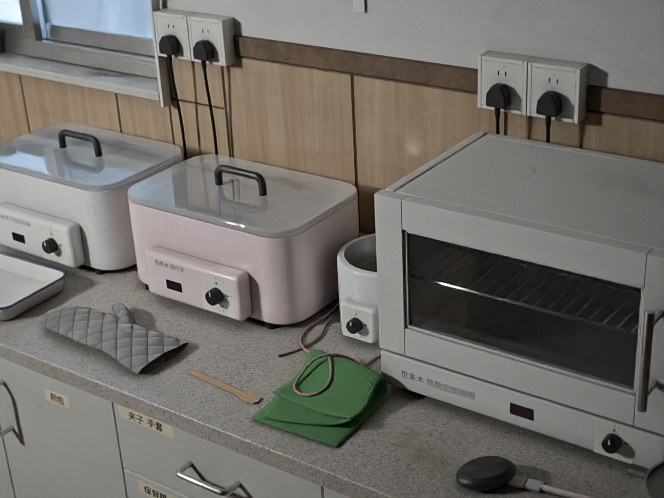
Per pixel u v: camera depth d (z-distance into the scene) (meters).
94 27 2.439
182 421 1.686
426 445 1.581
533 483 1.480
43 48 2.491
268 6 2.030
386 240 1.600
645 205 1.500
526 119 1.805
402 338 1.654
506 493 1.476
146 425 1.770
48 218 2.124
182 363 1.816
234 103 2.164
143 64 2.325
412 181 1.616
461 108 1.868
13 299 2.043
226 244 1.887
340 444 1.593
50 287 2.033
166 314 1.969
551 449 1.558
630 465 1.517
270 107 2.114
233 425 1.649
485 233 1.496
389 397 1.696
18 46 2.539
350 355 1.812
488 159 1.680
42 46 2.490
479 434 1.599
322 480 1.550
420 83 1.896
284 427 1.627
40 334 1.926
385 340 1.675
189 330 1.913
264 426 1.643
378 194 1.579
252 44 2.078
